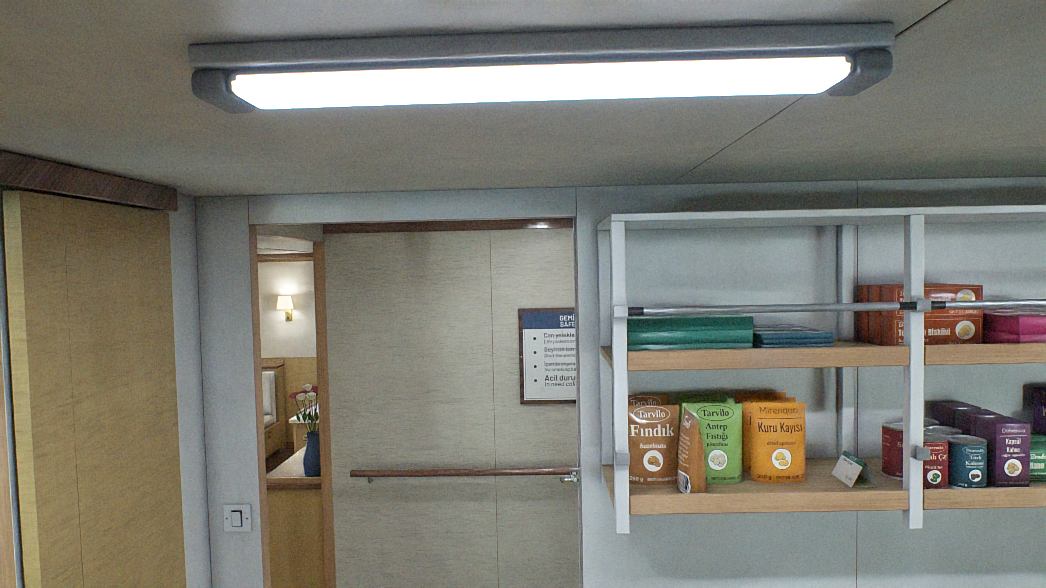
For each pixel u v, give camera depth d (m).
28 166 1.158
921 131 1.128
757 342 1.578
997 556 1.814
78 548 1.283
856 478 1.628
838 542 1.825
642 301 1.814
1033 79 0.810
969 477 1.518
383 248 2.933
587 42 0.615
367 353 2.954
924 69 0.762
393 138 1.101
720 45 0.612
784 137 1.162
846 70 0.620
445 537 2.978
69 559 1.257
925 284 1.687
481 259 2.922
